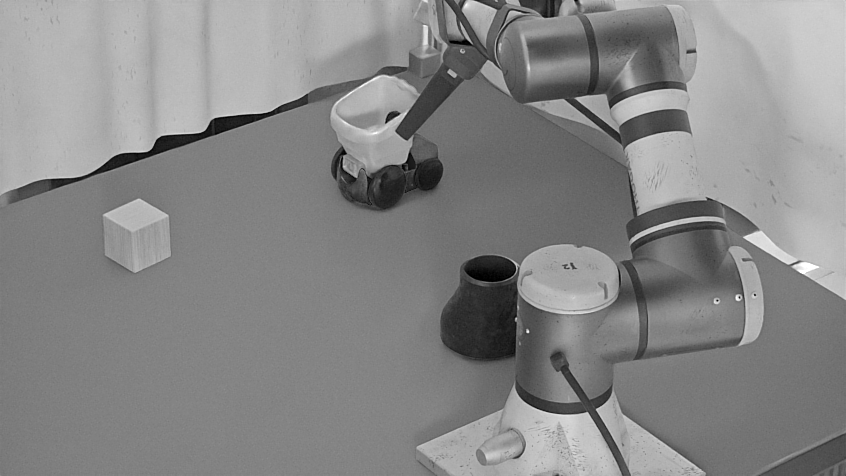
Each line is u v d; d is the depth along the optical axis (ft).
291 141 9.490
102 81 9.169
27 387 8.068
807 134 8.569
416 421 7.932
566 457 7.465
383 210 9.057
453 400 8.034
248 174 9.270
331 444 7.820
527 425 7.468
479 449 7.440
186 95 9.451
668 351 7.423
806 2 8.370
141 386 8.080
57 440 7.821
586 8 8.211
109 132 9.307
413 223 8.981
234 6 9.439
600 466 7.484
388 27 9.950
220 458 7.750
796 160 8.648
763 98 8.754
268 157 9.381
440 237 8.900
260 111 9.675
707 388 8.109
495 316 8.138
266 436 7.853
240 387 8.082
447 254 8.801
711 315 7.379
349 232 8.922
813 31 8.390
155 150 15.442
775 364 8.233
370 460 7.750
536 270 7.317
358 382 8.115
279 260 8.753
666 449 7.728
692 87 9.006
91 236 8.877
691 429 7.912
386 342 8.317
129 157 15.363
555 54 7.536
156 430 7.873
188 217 8.998
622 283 7.341
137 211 8.702
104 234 8.718
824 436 7.888
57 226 8.933
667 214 7.439
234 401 8.014
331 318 8.439
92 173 15.188
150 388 8.071
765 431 7.908
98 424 7.897
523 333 7.369
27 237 8.866
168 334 8.343
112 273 8.667
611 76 7.603
